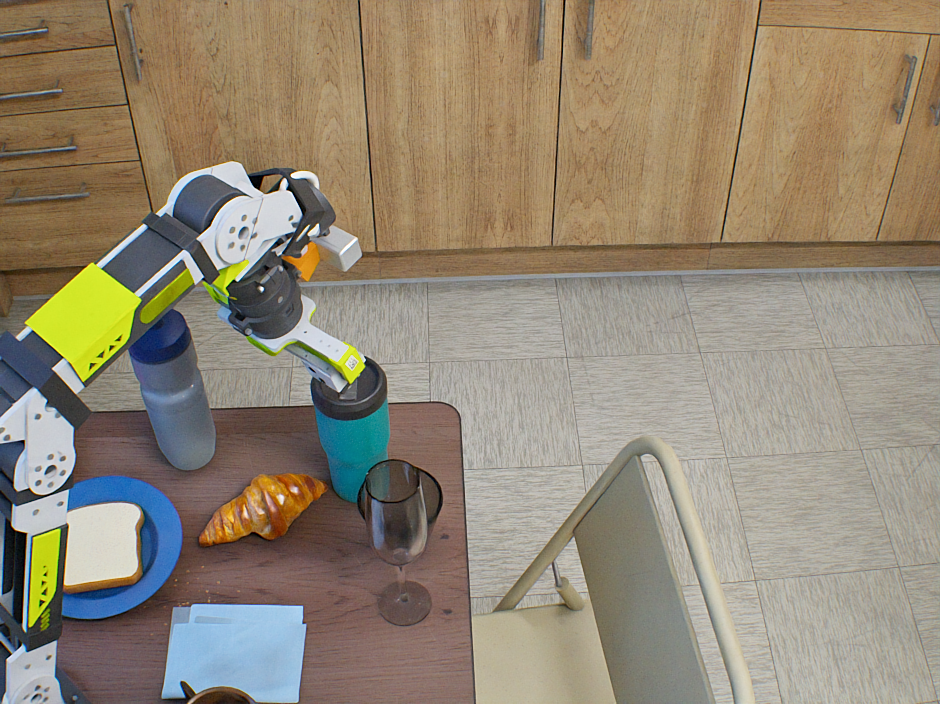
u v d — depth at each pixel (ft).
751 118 7.428
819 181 7.839
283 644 3.716
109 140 7.294
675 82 7.204
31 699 3.057
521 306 8.469
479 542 6.956
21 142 7.239
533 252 8.509
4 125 7.124
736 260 8.652
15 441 2.672
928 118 7.441
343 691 3.607
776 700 6.124
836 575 6.728
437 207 7.886
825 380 7.918
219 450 4.344
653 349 8.146
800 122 7.458
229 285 3.054
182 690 3.368
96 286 2.749
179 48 6.824
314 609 3.836
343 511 4.140
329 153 7.501
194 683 3.586
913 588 6.633
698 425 7.626
